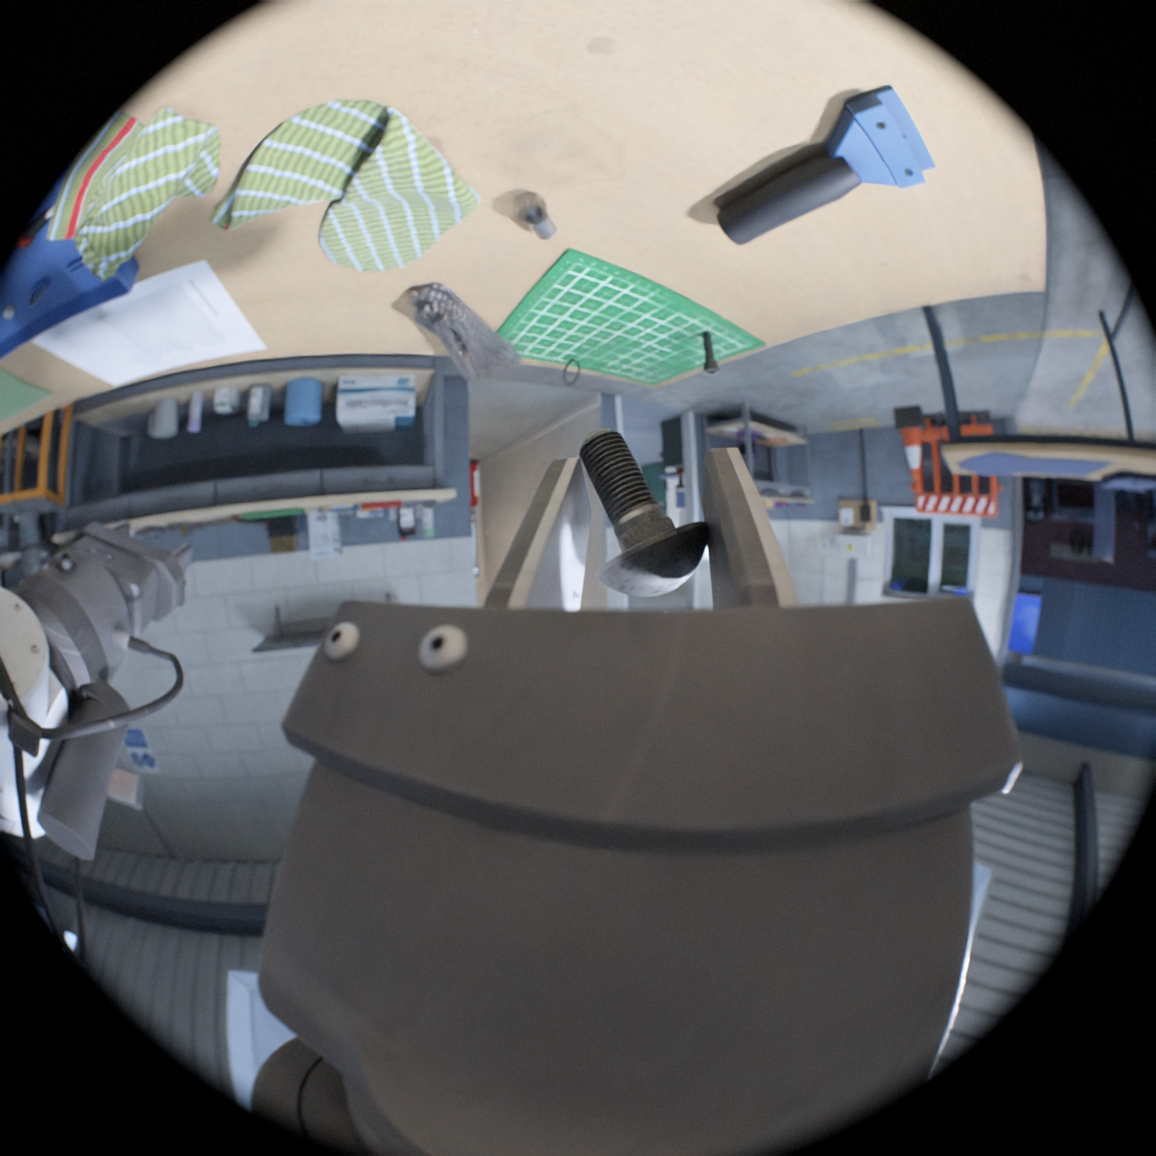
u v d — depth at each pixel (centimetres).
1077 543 222.7
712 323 34.4
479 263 24.2
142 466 127.5
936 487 236.5
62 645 5.8
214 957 63.1
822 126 7.0
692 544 8.0
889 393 208.8
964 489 227.7
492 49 5.2
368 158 9.6
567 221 19.7
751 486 7.0
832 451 368.9
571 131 11.3
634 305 31.9
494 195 16.4
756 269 23.4
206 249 11.6
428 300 26.8
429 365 162.1
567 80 7.6
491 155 12.8
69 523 68.2
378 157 9.7
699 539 8.1
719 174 13.6
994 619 201.5
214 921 88.3
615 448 9.3
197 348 22.7
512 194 16.5
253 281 17.8
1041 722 119.5
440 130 10.2
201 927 78.9
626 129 11.0
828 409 280.9
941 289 16.2
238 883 137.9
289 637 184.6
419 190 13.2
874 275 19.0
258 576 178.7
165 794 131.4
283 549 147.9
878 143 5.8
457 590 243.2
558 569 7.6
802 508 419.3
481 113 9.4
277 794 182.9
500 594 6.1
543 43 5.1
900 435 286.2
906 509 291.8
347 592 208.0
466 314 30.8
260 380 125.3
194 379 103.8
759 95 6.6
